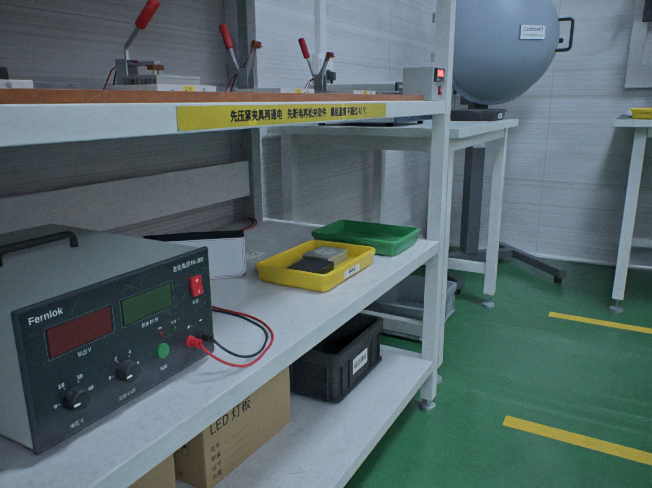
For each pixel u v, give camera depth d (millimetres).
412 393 1316
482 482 1202
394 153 2638
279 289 1014
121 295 587
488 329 2003
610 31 2539
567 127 2720
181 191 1314
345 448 1081
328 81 1927
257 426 1066
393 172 2656
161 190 1258
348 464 1034
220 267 1069
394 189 2694
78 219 1076
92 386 568
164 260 640
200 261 692
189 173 1331
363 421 1172
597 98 2627
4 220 948
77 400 536
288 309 917
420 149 1480
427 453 1302
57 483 502
